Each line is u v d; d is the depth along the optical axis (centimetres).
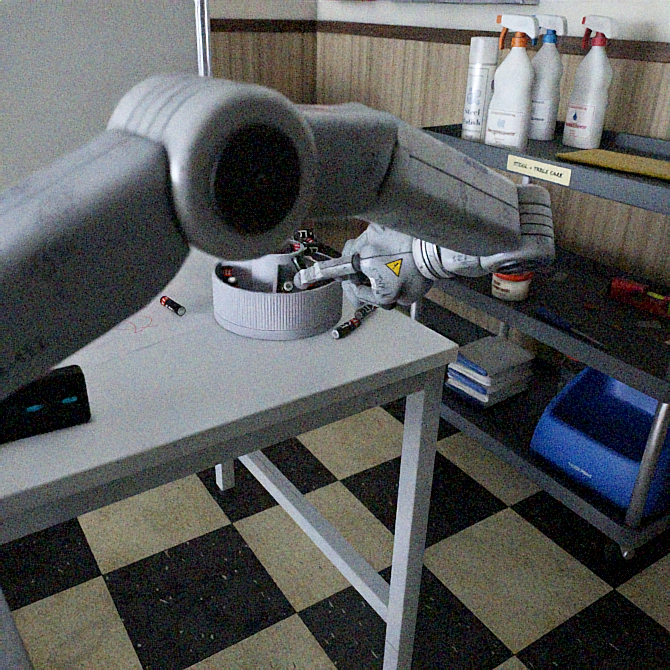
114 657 125.0
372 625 132.9
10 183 115.4
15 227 31.1
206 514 160.3
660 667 125.9
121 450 64.7
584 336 140.1
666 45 157.2
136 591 139.0
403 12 231.8
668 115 161.8
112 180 32.5
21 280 30.6
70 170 34.4
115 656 125.2
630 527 135.7
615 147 161.7
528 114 143.5
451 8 212.9
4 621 40.0
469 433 169.4
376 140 43.1
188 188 33.9
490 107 146.7
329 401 76.9
